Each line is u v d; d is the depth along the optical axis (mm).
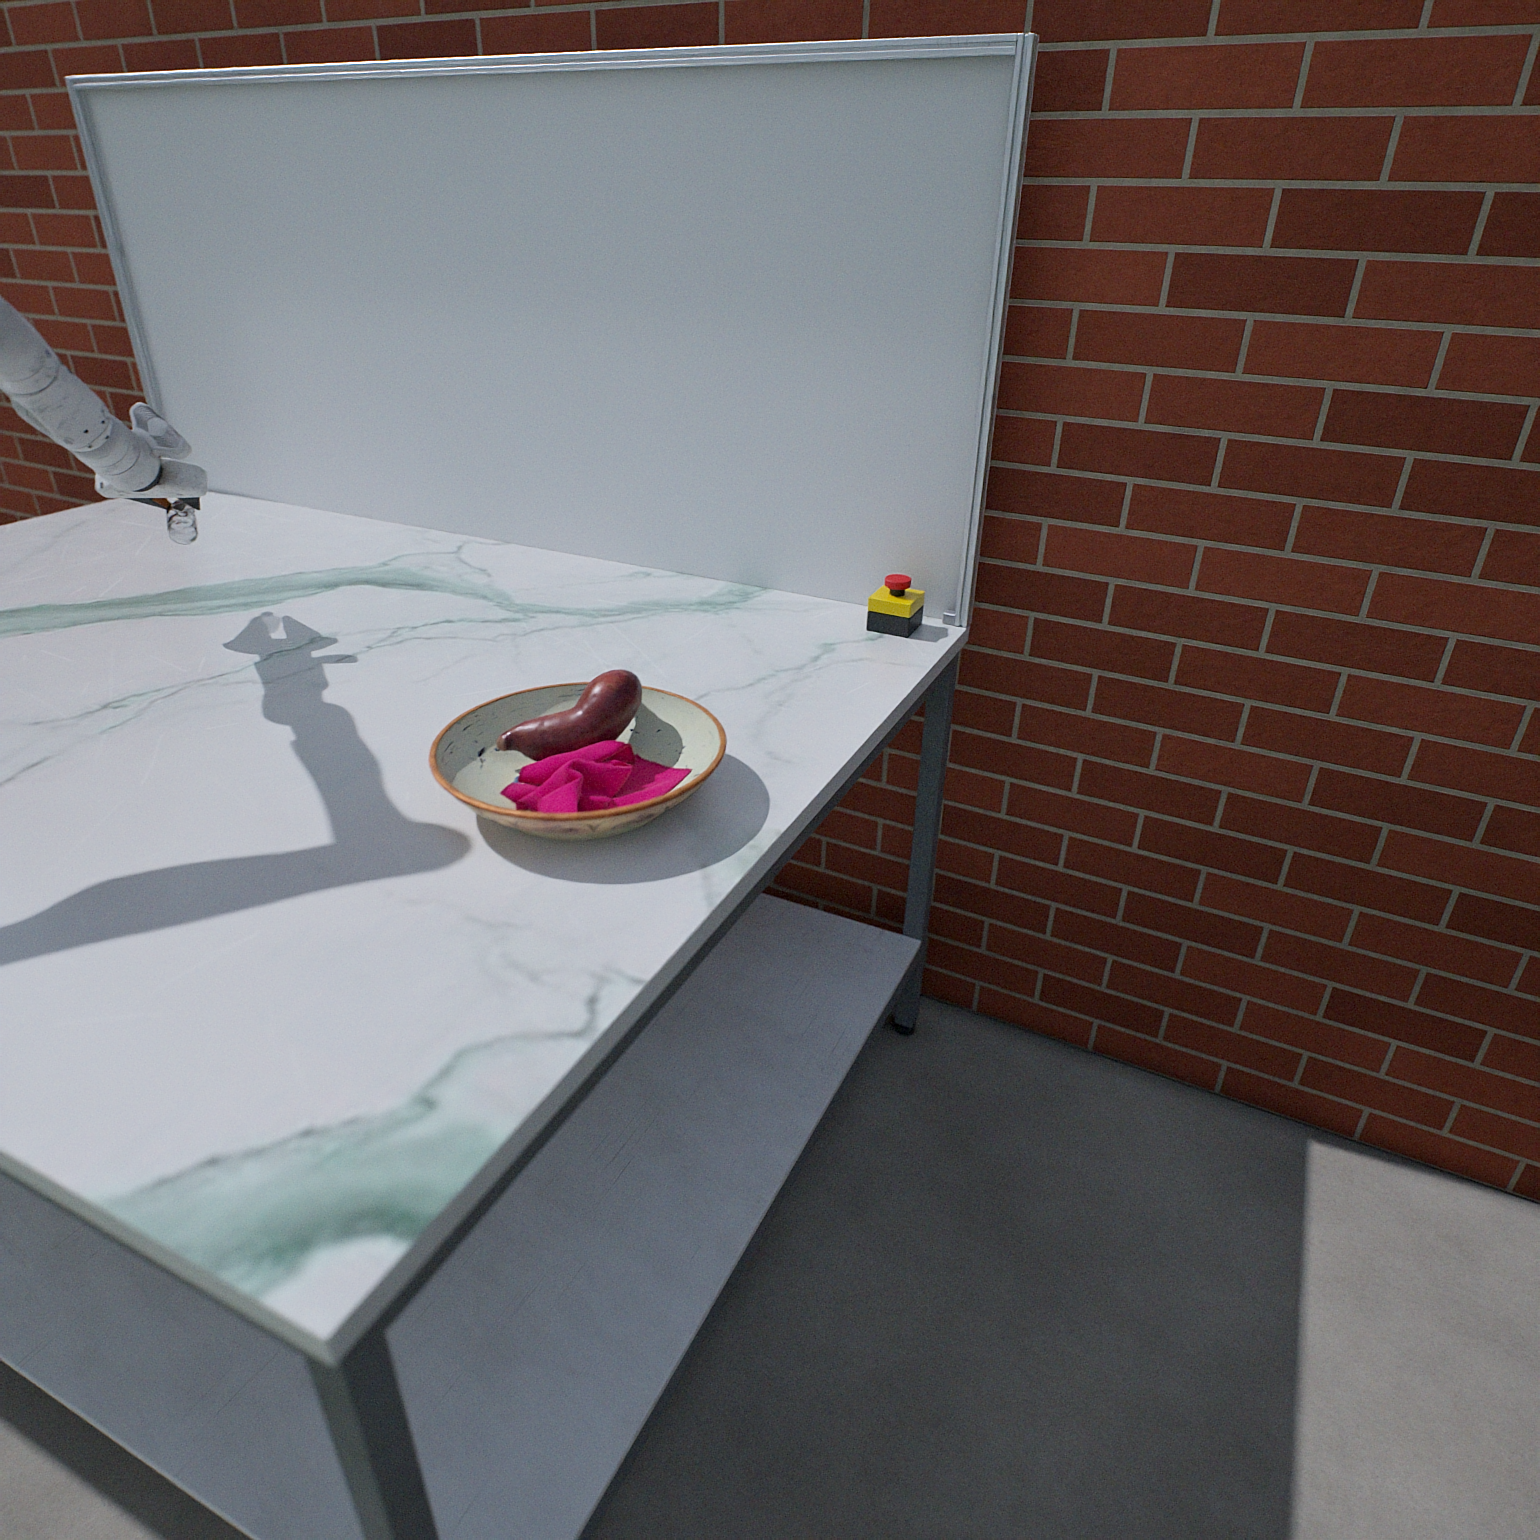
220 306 2034
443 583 1757
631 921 948
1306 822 1593
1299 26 1208
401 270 1813
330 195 1812
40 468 2741
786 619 1633
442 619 1609
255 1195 683
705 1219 1357
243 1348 1194
